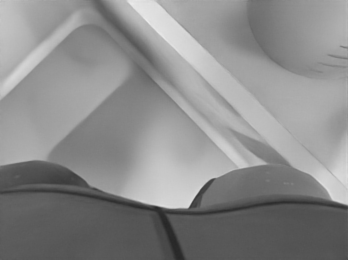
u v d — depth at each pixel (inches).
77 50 8.85
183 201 8.24
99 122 8.61
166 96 8.53
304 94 8.35
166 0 8.90
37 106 8.80
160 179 8.34
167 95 8.53
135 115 8.55
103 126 8.59
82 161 8.55
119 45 8.77
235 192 2.01
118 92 8.65
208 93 6.27
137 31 7.12
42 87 8.84
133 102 8.59
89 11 8.78
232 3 8.73
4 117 8.85
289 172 2.02
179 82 7.56
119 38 8.73
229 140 7.93
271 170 2.02
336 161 8.13
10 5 7.22
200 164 8.29
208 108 7.19
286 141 5.51
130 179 8.40
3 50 8.02
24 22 7.85
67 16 8.73
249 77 8.51
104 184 8.45
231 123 6.57
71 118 8.69
